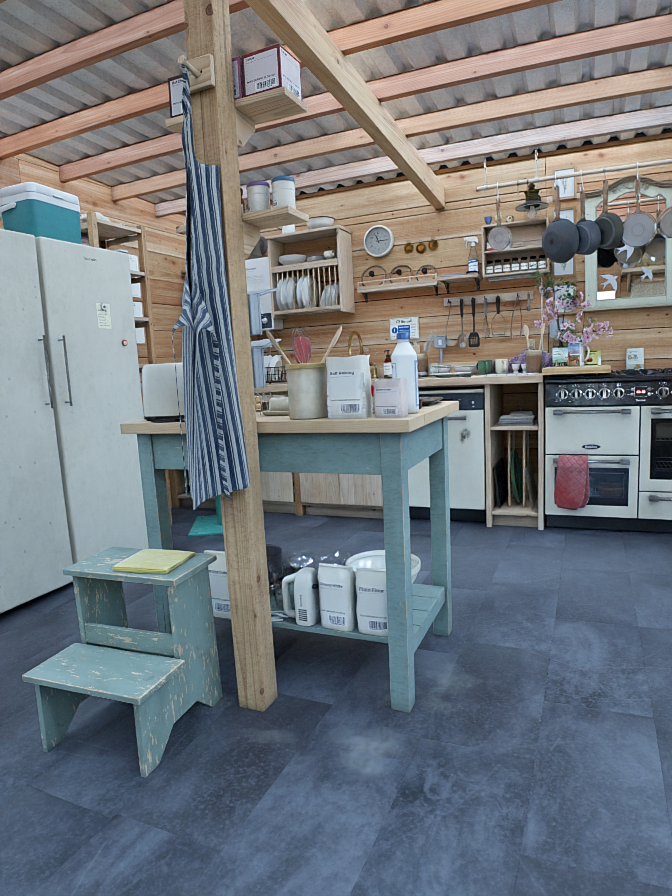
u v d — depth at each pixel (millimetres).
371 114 2597
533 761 1465
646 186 3417
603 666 1897
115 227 3503
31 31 2198
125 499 3197
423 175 3420
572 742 1528
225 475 1531
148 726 1495
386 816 1313
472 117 2933
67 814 1356
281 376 4333
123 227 3541
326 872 1167
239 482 1585
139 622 2452
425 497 3713
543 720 1633
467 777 1425
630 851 1162
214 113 1506
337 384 1642
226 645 2208
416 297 4123
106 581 1835
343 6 2131
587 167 3560
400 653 1694
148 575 1620
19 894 1129
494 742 1553
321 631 1864
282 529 3777
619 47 2263
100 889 1141
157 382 1918
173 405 1915
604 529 3380
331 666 2012
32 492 2647
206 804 1378
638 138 3421
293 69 1580
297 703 1796
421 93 2876
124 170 3714
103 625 1727
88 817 1345
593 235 3157
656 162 3022
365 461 1652
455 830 1258
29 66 2357
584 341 3250
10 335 2530
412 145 3205
